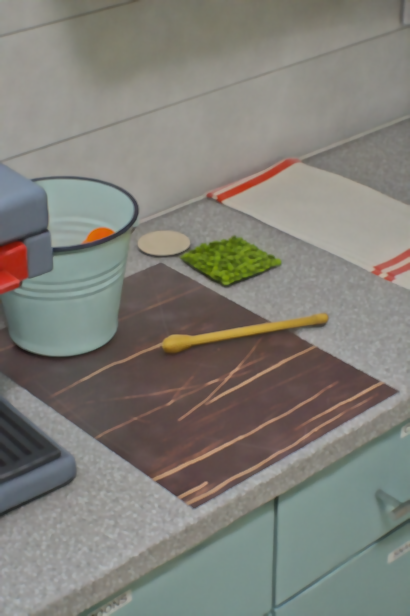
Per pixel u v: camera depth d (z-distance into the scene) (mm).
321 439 1345
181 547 1235
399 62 2034
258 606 1395
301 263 1675
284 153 1928
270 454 1322
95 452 1328
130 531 1222
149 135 1733
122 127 1696
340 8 1897
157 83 1709
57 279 1410
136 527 1227
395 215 1786
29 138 1600
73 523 1232
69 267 1403
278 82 1865
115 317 1501
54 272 1405
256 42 1806
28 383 1436
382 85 2026
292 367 1461
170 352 1480
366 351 1491
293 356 1481
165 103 1732
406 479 1508
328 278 1640
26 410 1394
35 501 1261
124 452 1326
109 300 1466
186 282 1631
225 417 1378
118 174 1721
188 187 1818
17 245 1150
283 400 1405
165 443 1339
